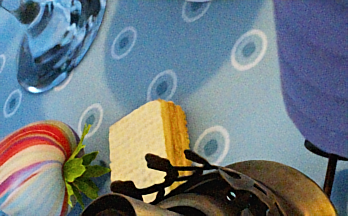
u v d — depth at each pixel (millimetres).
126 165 245
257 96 235
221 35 262
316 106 51
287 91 55
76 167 252
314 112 53
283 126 221
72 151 266
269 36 243
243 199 161
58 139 261
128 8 318
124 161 248
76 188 264
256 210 157
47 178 252
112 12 327
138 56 296
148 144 242
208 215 146
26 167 251
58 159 258
